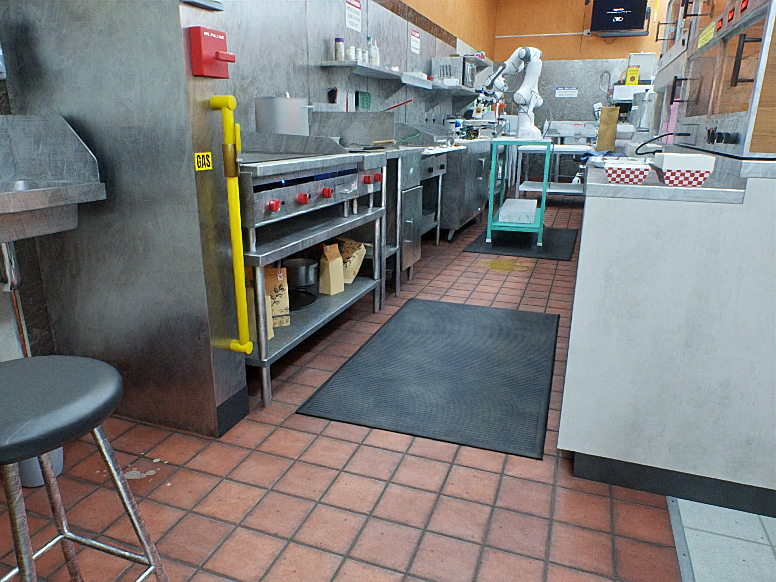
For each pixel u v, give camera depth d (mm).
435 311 3155
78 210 1807
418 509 1542
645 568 1343
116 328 1899
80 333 1967
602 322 1533
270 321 2207
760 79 1263
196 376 1834
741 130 1349
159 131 1614
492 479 1676
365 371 2378
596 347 1558
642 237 1437
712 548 1410
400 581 1298
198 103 1595
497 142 4478
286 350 2156
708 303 1427
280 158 2223
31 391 883
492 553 1386
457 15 6975
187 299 1755
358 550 1390
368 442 1864
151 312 1823
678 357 1490
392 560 1360
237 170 1697
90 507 1532
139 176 1684
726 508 1559
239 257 1775
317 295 2790
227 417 1907
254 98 2791
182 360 1835
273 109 2737
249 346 1873
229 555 1369
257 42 2998
